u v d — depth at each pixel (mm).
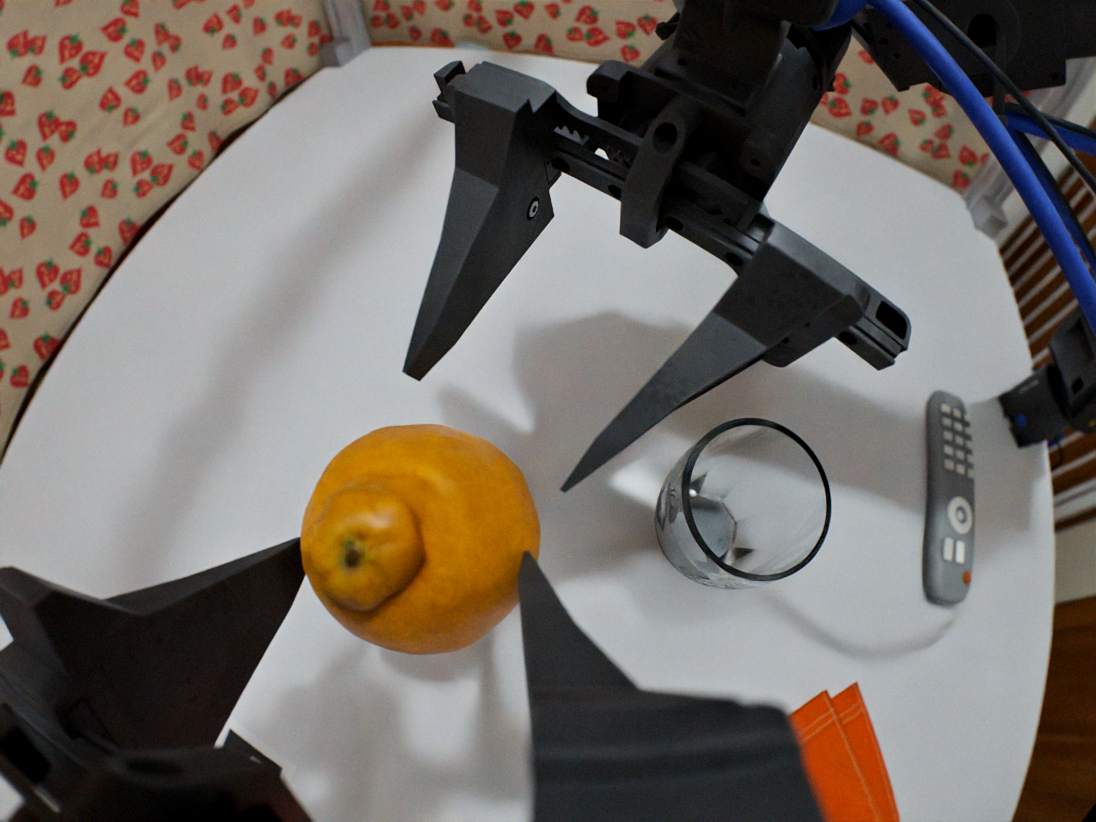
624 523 262
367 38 564
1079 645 449
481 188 117
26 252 264
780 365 137
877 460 273
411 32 564
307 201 399
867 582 236
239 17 388
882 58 96
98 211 339
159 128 364
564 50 523
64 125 259
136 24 266
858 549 246
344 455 113
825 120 465
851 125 449
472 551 101
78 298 343
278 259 364
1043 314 918
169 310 344
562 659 66
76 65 235
